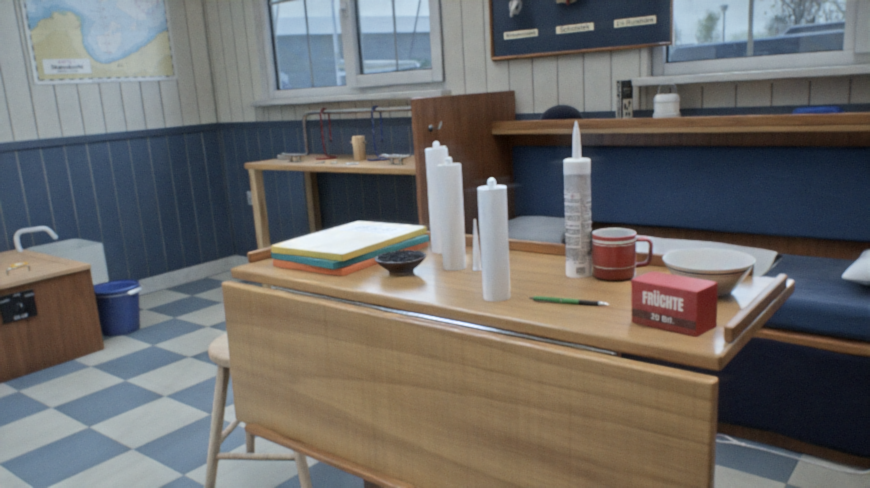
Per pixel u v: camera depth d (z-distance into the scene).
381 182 3.834
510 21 3.120
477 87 3.323
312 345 1.458
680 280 1.075
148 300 4.174
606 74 2.920
